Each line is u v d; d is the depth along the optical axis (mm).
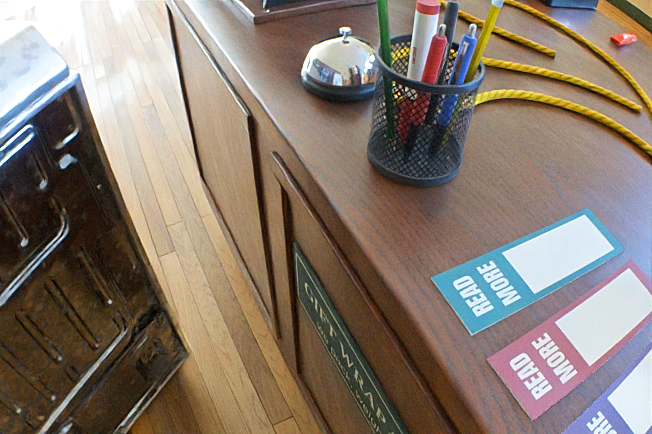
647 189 408
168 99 1989
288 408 1232
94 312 863
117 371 1021
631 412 279
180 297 1415
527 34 579
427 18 313
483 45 315
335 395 792
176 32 964
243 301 1412
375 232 363
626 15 3125
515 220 375
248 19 567
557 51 558
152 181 1691
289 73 486
